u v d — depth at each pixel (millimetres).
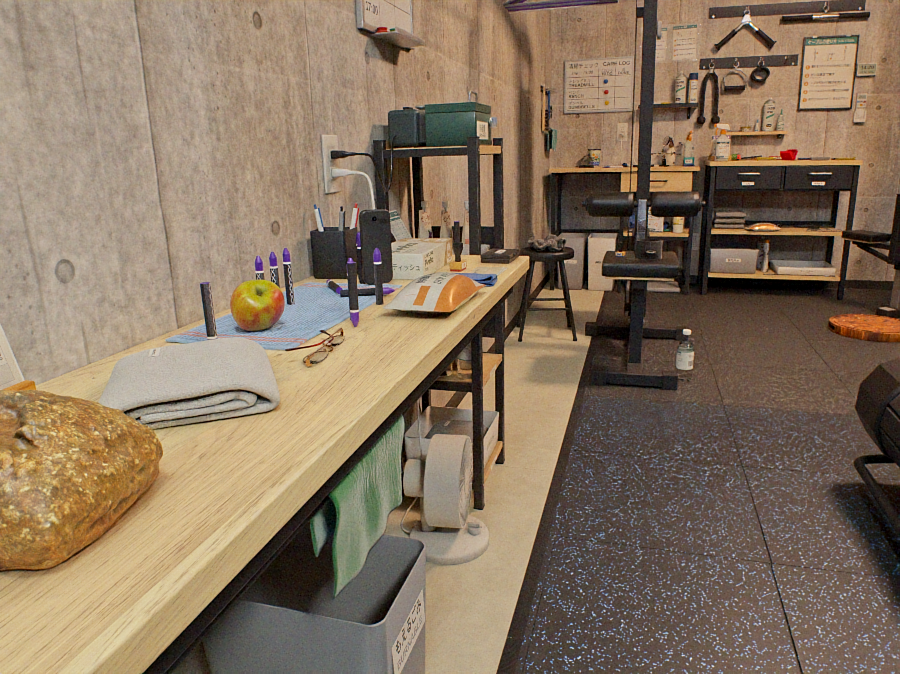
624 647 1234
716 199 4350
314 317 959
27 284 693
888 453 1599
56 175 721
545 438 2162
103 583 365
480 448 1689
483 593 1406
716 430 2177
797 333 3267
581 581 1434
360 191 1524
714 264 4145
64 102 725
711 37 4095
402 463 1838
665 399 2463
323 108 1325
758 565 1462
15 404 407
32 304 701
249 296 857
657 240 2573
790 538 1558
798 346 3055
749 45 4045
